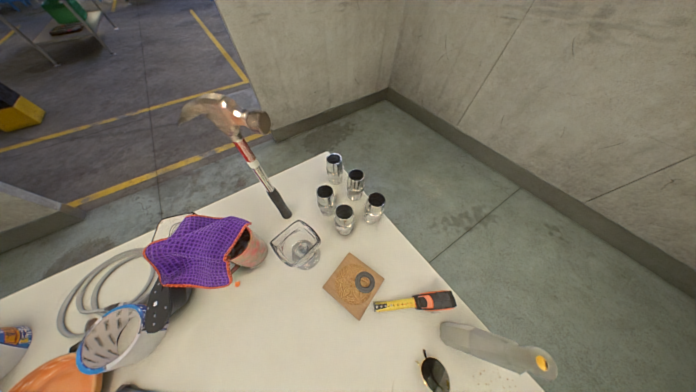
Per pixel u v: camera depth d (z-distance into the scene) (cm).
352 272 38.8
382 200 41.7
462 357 32.2
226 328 35.1
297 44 128.0
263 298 37.9
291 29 120.1
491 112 135.6
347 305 35.4
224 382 30.9
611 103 91.2
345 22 134.7
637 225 103.4
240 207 50.3
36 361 32.9
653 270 106.4
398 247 43.4
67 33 285.6
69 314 36.8
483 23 115.9
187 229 33.9
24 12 489.3
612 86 88.7
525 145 128.2
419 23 147.1
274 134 168.6
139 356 31.5
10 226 113.2
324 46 138.6
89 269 41.7
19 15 472.0
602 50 86.3
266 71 129.3
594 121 98.3
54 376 31.1
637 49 79.3
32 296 38.8
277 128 166.3
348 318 35.7
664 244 98.7
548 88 106.3
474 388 30.1
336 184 53.7
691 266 94.9
